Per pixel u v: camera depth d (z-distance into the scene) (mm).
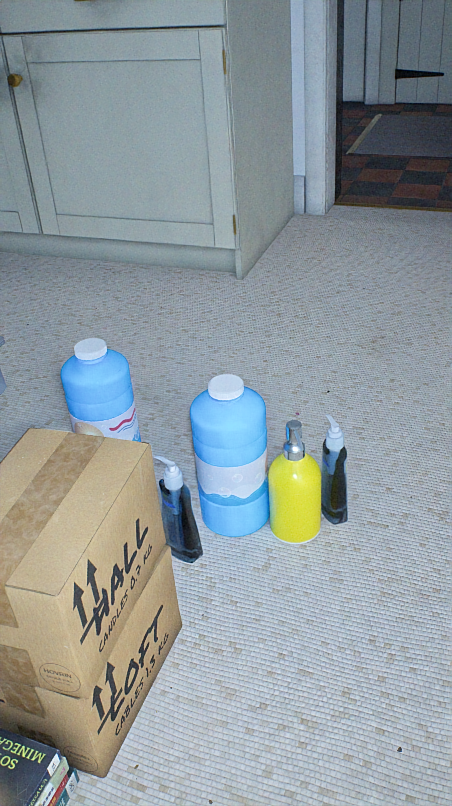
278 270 1958
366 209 2303
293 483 1053
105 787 819
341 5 2090
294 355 1584
